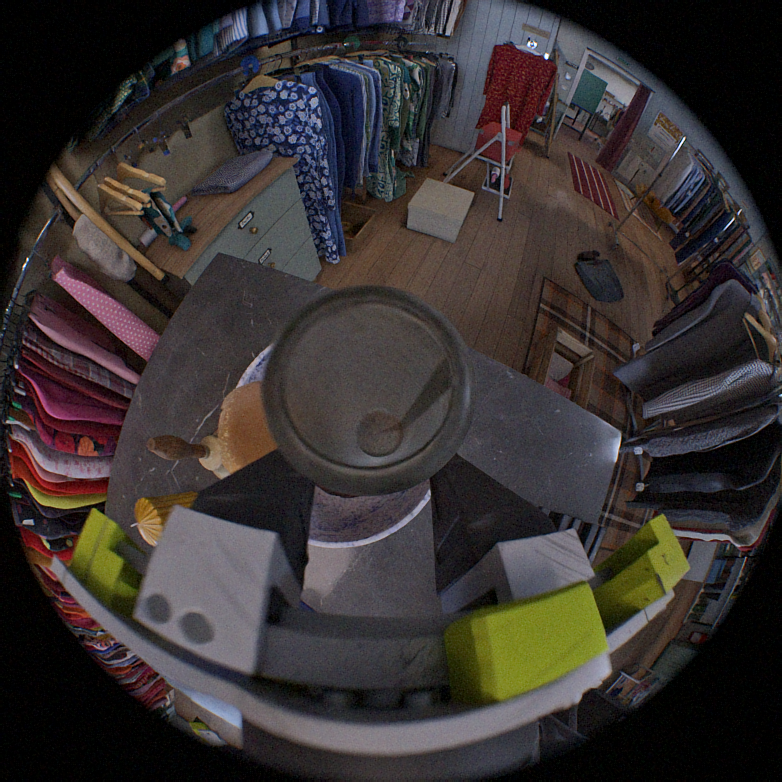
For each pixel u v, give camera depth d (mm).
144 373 352
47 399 168
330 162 742
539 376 1133
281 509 55
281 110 476
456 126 1607
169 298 853
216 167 665
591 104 1636
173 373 355
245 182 597
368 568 298
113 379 371
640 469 1130
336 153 737
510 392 366
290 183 727
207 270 409
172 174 511
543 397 366
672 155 489
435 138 1827
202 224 561
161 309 823
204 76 233
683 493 528
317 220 1058
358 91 517
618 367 1021
